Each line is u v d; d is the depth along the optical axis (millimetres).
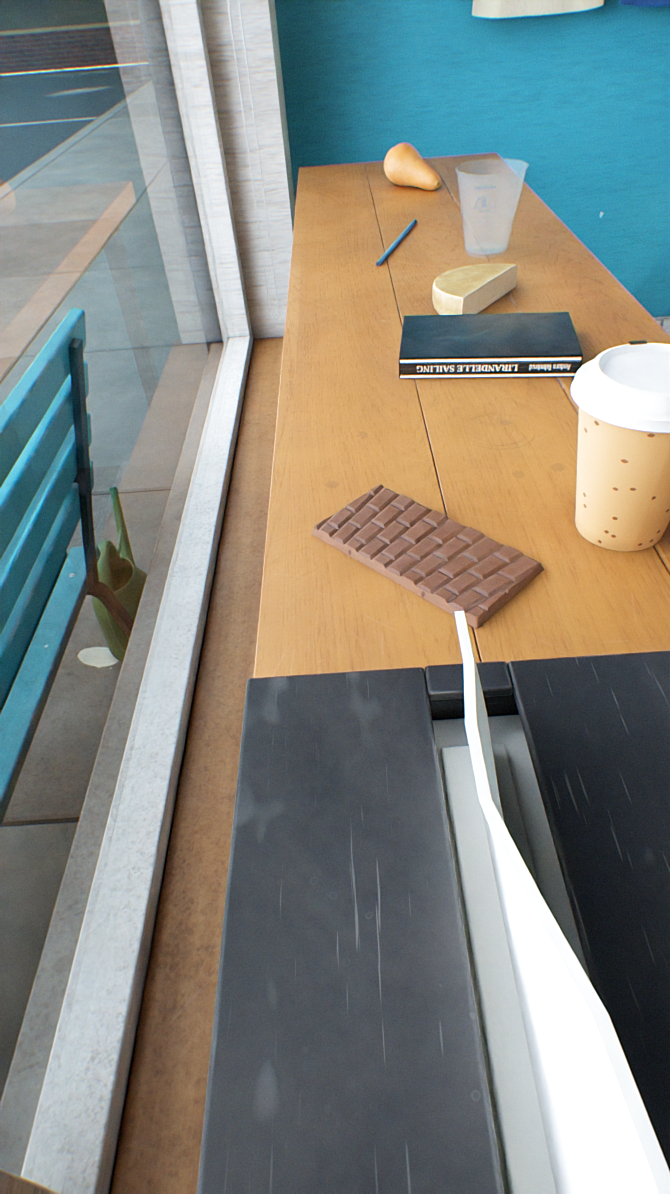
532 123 1640
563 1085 127
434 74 1571
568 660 218
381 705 209
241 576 1044
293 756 198
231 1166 131
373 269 959
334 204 1229
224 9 1293
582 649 420
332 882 170
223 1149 133
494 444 600
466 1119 134
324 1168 130
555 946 113
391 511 524
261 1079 141
